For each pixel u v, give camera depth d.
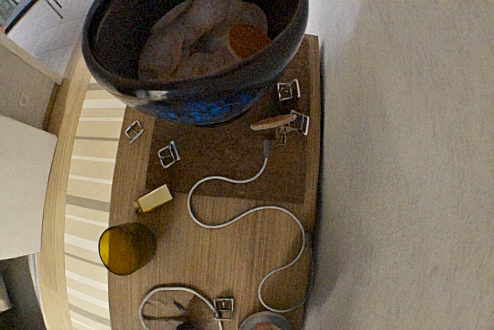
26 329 1.008
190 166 0.380
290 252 0.368
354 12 0.261
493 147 0.074
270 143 0.374
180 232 0.371
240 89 0.180
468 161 0.096
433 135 0.132
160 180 0.377
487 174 0.079
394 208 0.178
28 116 1.012
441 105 0.121
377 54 0.212
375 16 0.204
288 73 0.402
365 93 0.247
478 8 0.059
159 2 0.269
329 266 0.311
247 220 0.374
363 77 0.251
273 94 0.396
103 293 1.093
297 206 0.377
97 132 1.209
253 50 0.253
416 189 0.150
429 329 0.097
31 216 1.025
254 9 0.275
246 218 0.375
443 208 0.117
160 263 0.364
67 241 1.126
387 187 0.193
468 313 0.069
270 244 0.370
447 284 0.097
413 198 0.152
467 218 0.093
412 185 0.155
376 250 0.197
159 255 0.366
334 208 0.326
